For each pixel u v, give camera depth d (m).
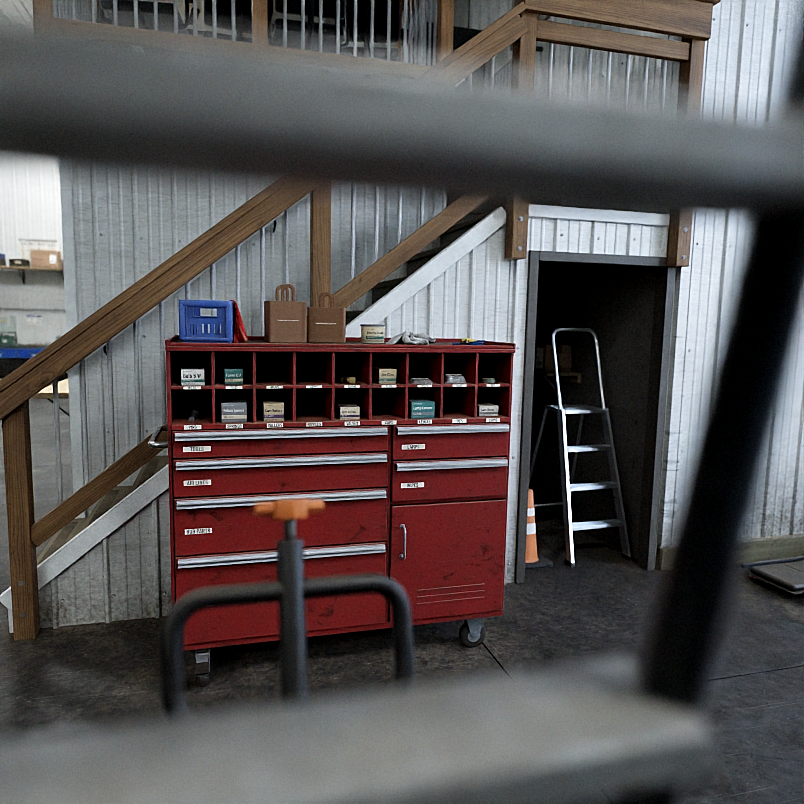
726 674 2.802
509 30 3.194
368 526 2.688
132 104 0.156
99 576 3.134
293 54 0.165
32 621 2.976
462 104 0.177
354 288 3.198
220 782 0.258
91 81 0.153
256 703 2.524
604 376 4.466
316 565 2.648
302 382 2.674
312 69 0.166
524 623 3.238
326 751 0.277
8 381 2.789
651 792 0.331
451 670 2.790
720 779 2.153
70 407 4.051
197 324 2.557
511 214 3.375
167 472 3.135
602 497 4.510
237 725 0.294
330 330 2.897
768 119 0.204
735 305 0.263
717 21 3.634
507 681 0.334
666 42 3.484
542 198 0.237
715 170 0.201
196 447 2.464
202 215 4.142
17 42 0.148
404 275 4.540
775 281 0.251
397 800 0.257
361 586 0.941
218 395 2.770
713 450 0.278
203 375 2.483
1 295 12.324
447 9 4.288
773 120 0.204
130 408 4.168
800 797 2.078
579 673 0.343
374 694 0.320
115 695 2.558
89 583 3.123
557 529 4.719
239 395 2.793
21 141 0.172
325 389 2.741
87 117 0.155
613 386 4.366
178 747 0.278
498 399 2.911
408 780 0.261
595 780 0.282
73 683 2.635
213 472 2.493
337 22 4.165
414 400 2.752
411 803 0.259
